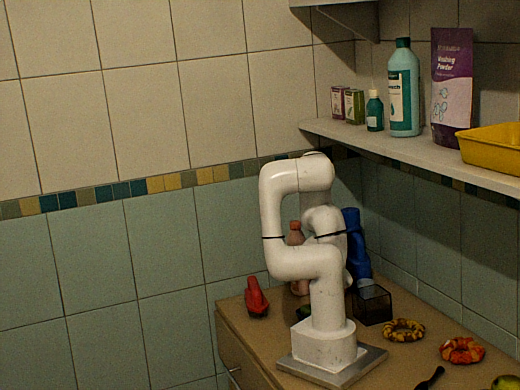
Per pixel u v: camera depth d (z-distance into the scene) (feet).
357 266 6.643
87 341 6.453
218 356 6.974
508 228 5.053
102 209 6.220
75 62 5.859
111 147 6.124
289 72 6.553
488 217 5.247
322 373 5.168
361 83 6.733
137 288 6.507
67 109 5.921
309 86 6.657
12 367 6.263
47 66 5.789
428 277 6.213
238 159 6.570
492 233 5.237
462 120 4.767
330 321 5.182
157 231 6.449
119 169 6.192
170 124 6.262
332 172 5.109
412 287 6.518
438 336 5.674
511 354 5.296
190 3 6.083
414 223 6.269
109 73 5.975
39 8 5.671
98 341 6.491
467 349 5.378
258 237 6.831
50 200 6.043
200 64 6.235
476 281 5.540
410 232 6.364
